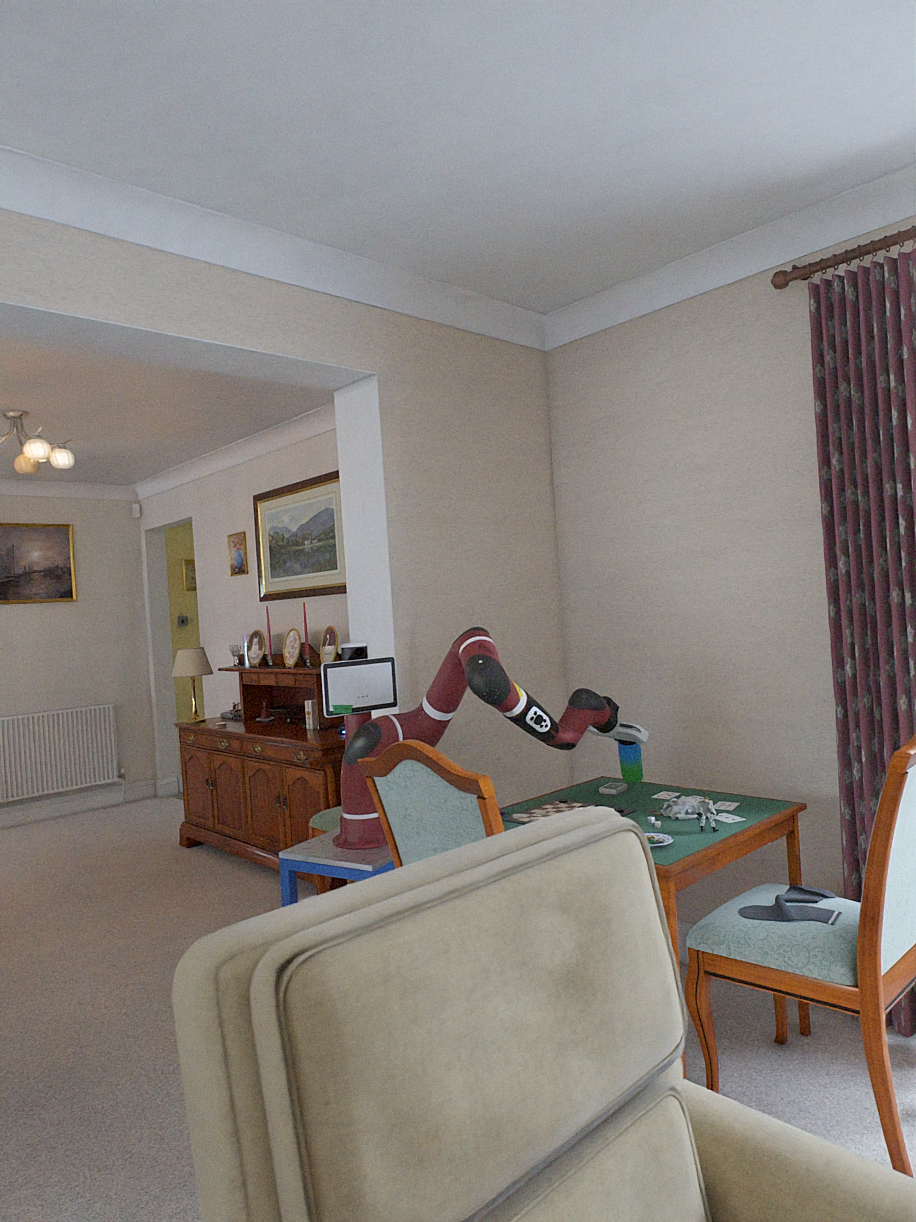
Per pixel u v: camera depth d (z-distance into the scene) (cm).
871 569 235.0
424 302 285.3
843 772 241.9
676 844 210.3
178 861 463.8
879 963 180.3
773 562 265.4
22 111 175.0
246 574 525.0
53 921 379.6
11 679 580.2
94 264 209.4
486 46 164.1
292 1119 69.5
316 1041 71.2
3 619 578.5
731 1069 227.3
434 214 232.2
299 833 400.7
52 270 202.3
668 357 290.4
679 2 155.3
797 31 165.6
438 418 289.9
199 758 478.8
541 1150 83.0
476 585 299.2
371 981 75.0
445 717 242.3
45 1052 260.7
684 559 289.4
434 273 272.9
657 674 300.0
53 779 587.8
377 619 277.1
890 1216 92.3
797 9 159.3
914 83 185.4
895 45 171.9
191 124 183.3
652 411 296.3
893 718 232.6
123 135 185.8
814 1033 242.8
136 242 216.5
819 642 255.6
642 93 182.6
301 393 407.4
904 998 230.8
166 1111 224.7
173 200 214.2
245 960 74.7
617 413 307.6
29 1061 255.8
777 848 268.9
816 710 257.3
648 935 102.8
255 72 167.4
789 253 256.0
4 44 154.9
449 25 157.5
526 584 318.1
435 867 93.4
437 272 272.2
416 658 277.7
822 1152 102.7
